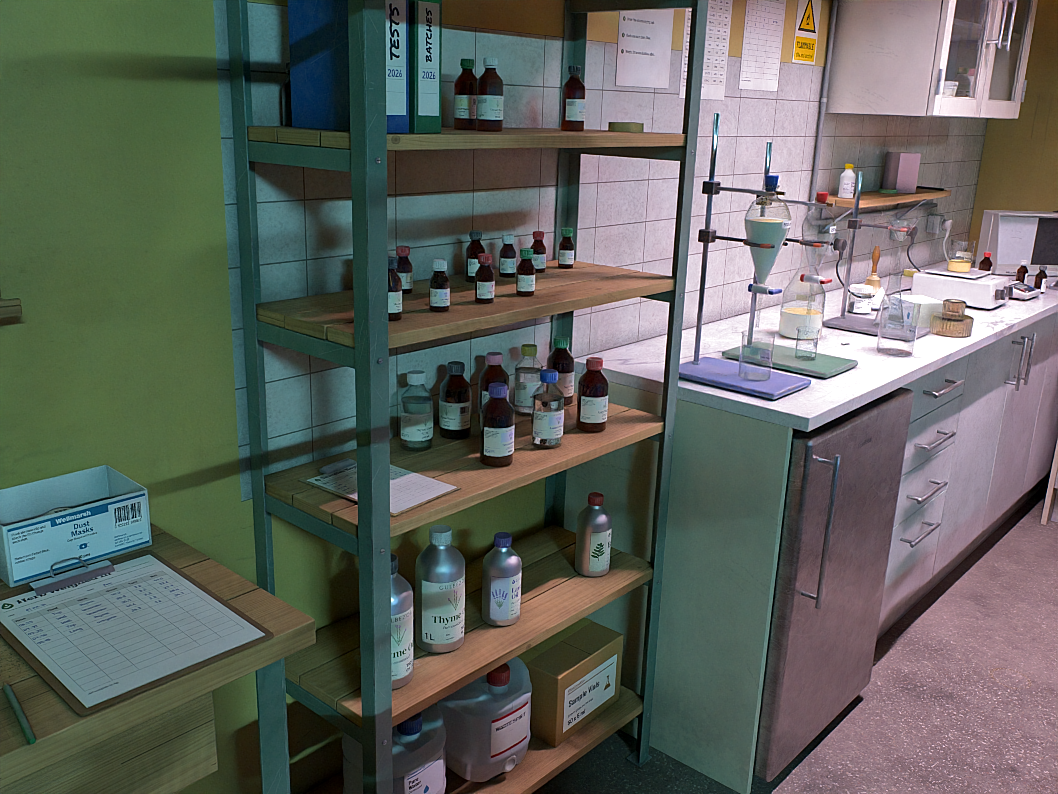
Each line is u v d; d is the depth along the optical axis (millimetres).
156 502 1544
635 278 1949
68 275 1364
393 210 1778
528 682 1962
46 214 1324
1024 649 2831
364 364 1399
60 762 1017
